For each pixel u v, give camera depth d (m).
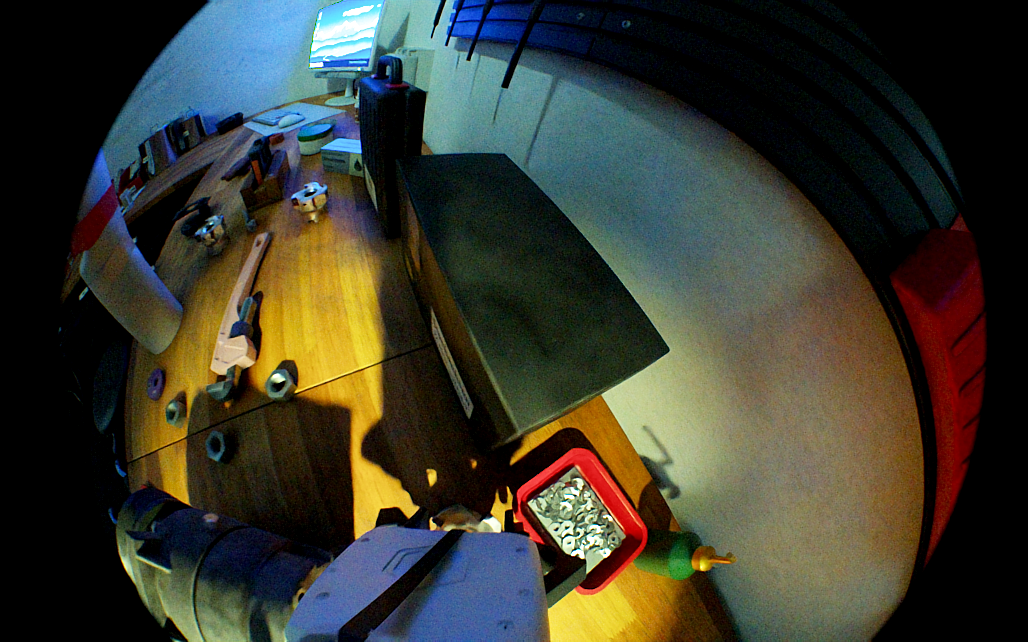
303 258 0.293
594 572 0.198
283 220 0.315
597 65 0.167
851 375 0.093
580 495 0.232
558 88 0.217
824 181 0.067
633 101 0.164
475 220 0.183
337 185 0.387
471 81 0.335
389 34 0.641
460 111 0.402
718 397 0.201
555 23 0.147
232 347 0.188
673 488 0.273
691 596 0.194
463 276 0.153
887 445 0.060
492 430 0.165
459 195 0.196
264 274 0.263
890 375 0.063
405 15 0.445
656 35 0.094
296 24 0.309
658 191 0.190
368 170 0.312
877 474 0.063
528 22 0.123
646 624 0.171
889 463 0.054
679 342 0.224
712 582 0.226
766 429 0.162
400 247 0.346
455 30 0.258
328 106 0.639
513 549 0.107
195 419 0.149
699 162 0.149
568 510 0.221
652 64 0.112
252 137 0.448
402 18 0.472
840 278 0.090
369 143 0.251
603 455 0.273
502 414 0.128
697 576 0.210
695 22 0.067
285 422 0.197
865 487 0.071
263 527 0.137
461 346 0.158
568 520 0.217
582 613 0.176
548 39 0.161
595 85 0.183
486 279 0.156
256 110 0.586
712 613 0.178
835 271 0.093
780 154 0.083
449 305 0.155
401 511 0.196
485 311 0.145
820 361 0.115
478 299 0.147
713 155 0.137
